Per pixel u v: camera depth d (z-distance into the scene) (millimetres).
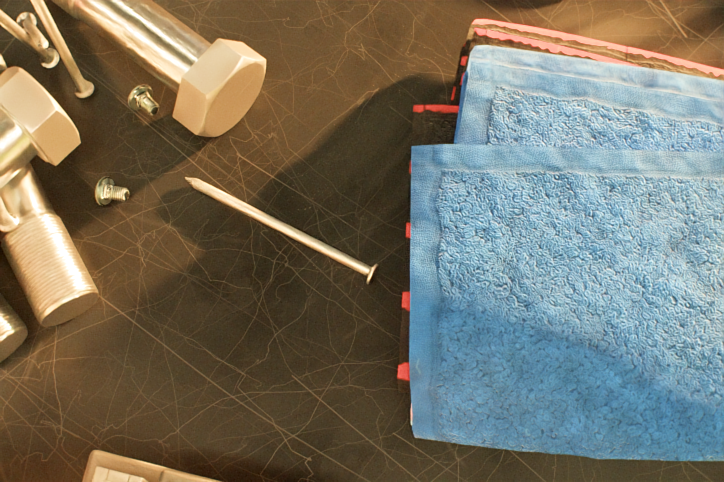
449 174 451
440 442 466
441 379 438
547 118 462
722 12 527
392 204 498
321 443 466
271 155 505
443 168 452
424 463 464
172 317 483
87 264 490
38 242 464
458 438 448
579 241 442
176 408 471
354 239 493
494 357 434
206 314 483
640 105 465
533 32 508
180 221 496
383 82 516
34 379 475
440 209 447
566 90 468
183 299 485
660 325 432
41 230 467
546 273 438
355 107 512
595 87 468
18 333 464
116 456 385
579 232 443
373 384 474
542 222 445
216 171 503
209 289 487
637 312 433
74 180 502
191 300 485
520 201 447
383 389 473
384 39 523
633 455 430
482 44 496
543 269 438
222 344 479
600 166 451
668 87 474
